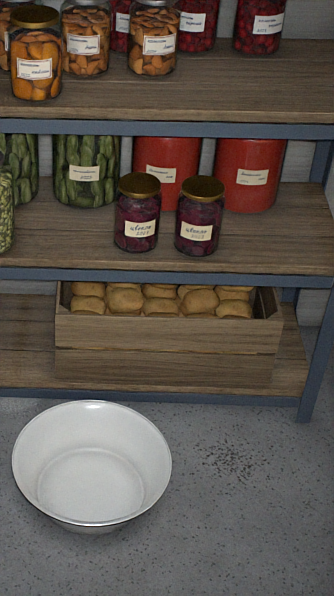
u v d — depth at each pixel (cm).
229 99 151.3
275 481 186.2
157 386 194.9
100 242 176.3
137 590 166.2
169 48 153.7
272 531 176.4
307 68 160.7
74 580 168.0
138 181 166.8
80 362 192.4
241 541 174.6
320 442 194.5
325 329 179.2
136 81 157.0
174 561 171.1
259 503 181.8
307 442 194.6
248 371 191.4
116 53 166.3
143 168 179.5
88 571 169.5
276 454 191.9
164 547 173.6
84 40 152.3
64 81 157.6
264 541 174.5
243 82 156.3
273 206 186.2
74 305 202.8
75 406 188.9
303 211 184.5
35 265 173.2
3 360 201.5
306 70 160.0
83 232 179.1
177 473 188.0
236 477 187.1
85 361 192.1
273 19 158.9
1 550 173.3
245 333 183.8
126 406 203.5
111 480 186.2
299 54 165.4
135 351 189.7
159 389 195.5
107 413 189.0
